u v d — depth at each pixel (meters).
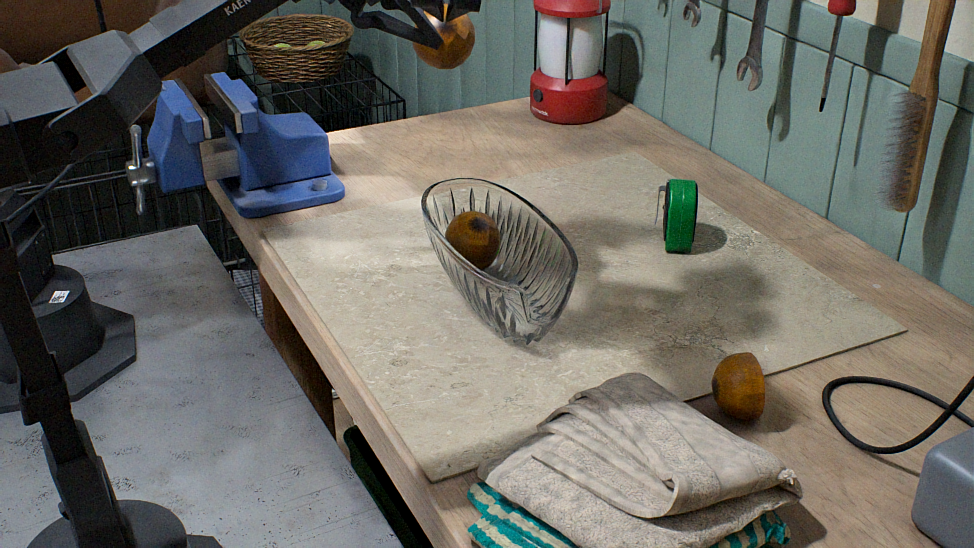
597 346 1.004
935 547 0.782
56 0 2.257
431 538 0.848
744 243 1.180
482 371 0.969
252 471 1.027
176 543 0.828
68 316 1.138
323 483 1.012
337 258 1.151
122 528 0.762
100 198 2.668
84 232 2.689
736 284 1.103
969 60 1.030
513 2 1.832
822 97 1.124
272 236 1.195
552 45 1.446
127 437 1.071
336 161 1.380
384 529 0.959
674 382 0.955
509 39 1.876
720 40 1.352
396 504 1.643
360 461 1.483
